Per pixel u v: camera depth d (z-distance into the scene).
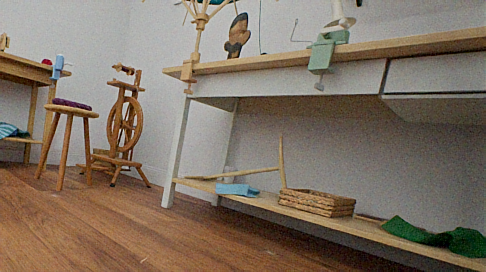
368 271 1.057
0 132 1.938
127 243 0.949
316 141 1.514
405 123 1.252
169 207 1.574
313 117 1.532
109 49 2.779
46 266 0.706
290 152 1.611
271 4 1.745
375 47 0.846
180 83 2.279
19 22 2.250
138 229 1.117
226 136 1.826
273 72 1.160
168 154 2.334
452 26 1.161
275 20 1.721
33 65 1.883
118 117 2.139
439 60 0.802
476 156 1.093
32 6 2.287
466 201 1.106
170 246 0.986
